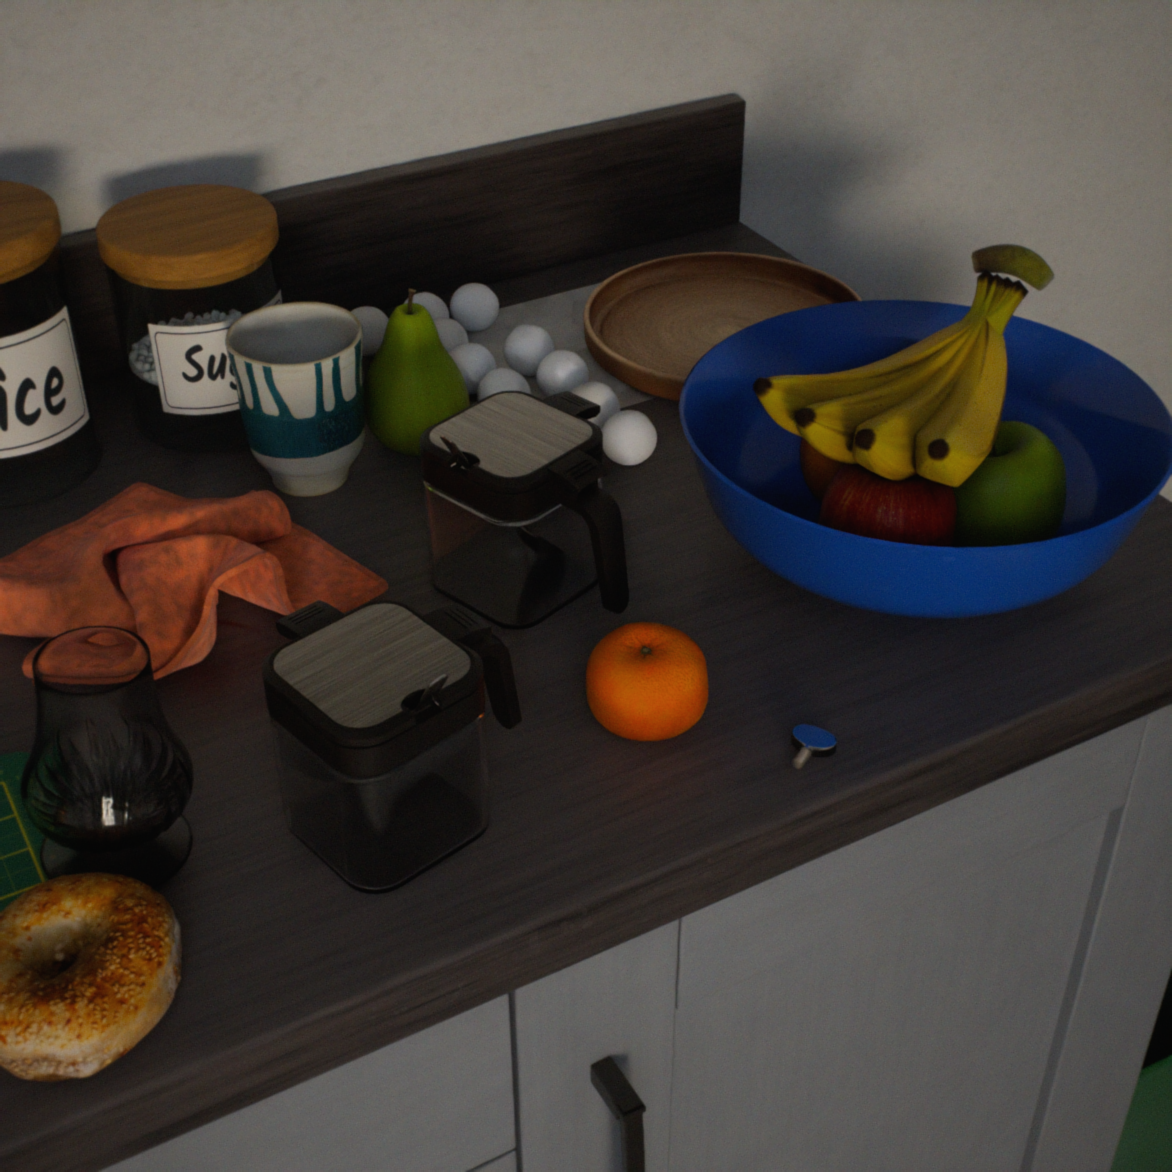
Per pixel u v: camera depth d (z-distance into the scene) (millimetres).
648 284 1234
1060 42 1438
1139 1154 1510
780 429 1020
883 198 1431
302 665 732
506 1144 851
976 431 865
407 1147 810
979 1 1370
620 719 818
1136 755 962
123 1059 682
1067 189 1538
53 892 707
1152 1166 1541
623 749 832
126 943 687
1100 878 1030
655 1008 853
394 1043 763
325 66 1121
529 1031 809
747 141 1328
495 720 850
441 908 747
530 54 1192
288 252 1156
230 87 1096
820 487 966
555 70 1209
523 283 1253
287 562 955
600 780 814
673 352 1149
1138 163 1567
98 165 1080
